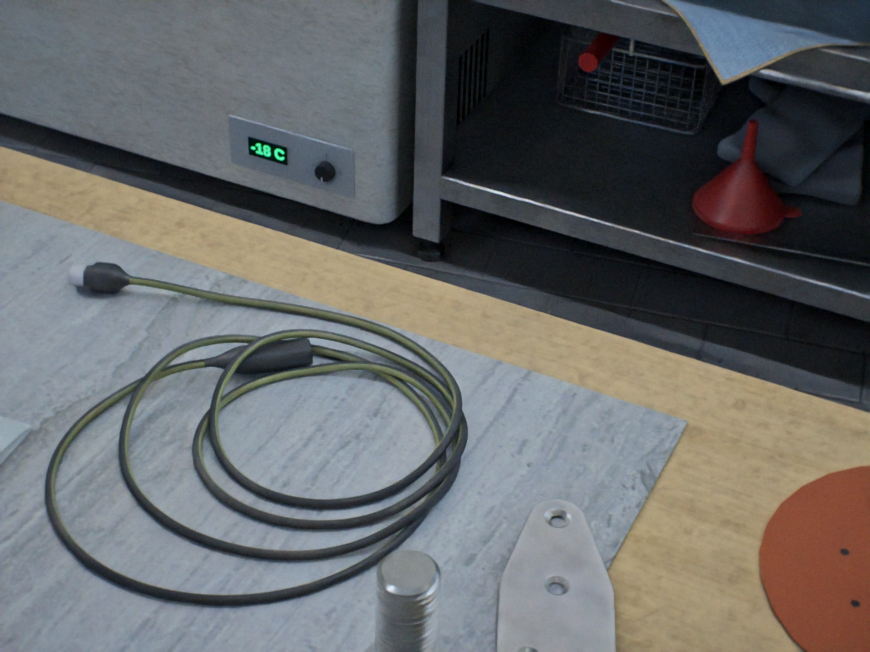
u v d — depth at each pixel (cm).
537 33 239.9
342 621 54.1
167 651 52.8
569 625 54.0
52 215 73.6
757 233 191.6
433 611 47.6
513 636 53.5
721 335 198.7
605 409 63.4
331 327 67.2
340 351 65.3
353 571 55.5
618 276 208.2
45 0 212.7
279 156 209.0
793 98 209.0
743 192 191.1
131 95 215.3
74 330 66.5
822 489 60.0
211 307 68.1
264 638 53.4
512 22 228.4
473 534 57.6
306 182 209.5
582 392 64.2
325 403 63.2
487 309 68.7
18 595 54.6
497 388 64.3
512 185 199.2
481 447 61.4
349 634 53.7
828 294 184.4
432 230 206.0
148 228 72.9
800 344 197.7
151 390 63.6
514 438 61.8
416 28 197.2
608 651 53.2
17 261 70.4
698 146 208.0
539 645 53.2
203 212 74.1
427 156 199.6
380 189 205.4
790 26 169.5
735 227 191.3
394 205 207.9
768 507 59.3
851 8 173.9
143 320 67.2
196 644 53.1
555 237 215.1
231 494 58.9
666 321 200.7
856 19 171.8
